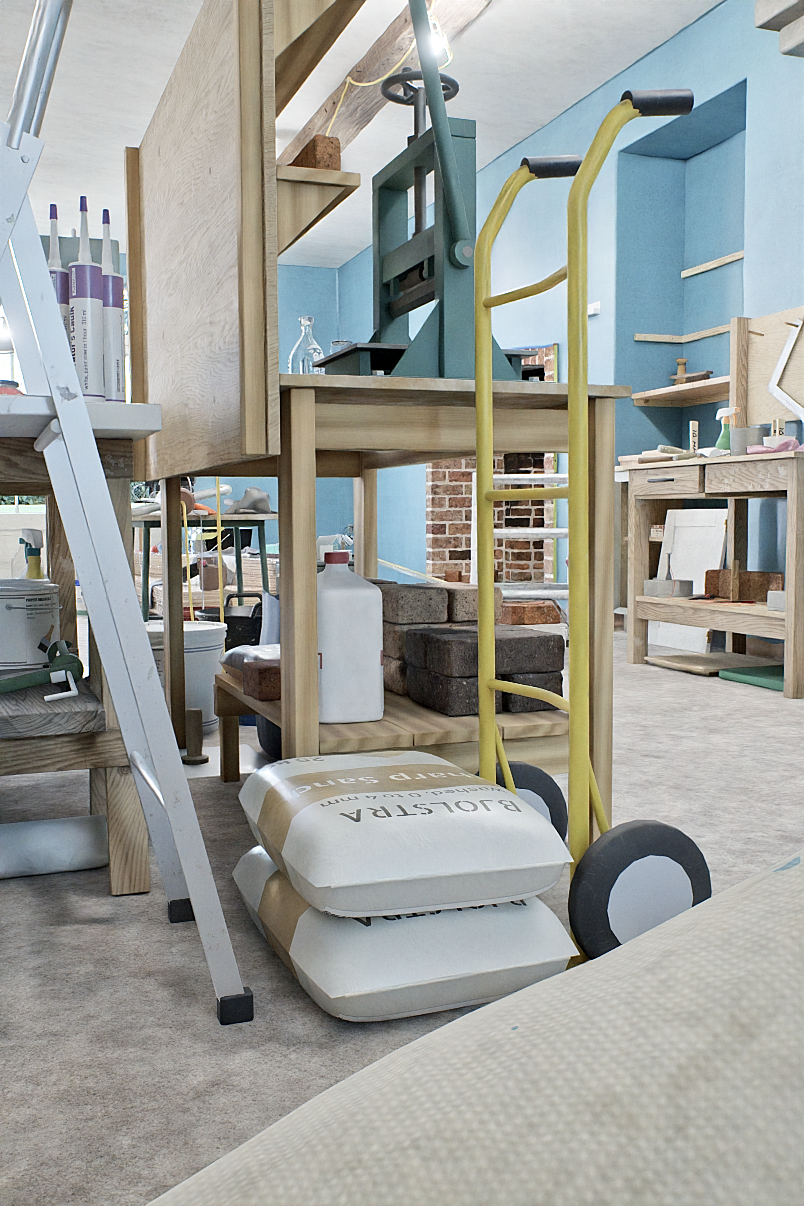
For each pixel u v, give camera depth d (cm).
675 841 144.3
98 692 201.6
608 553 191.9
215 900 131.4
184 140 224.4
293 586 173.8
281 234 168.9
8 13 479.5
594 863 141.2
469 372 189.0
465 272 187.5
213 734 311.1
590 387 186.8
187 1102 115.3
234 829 216.2
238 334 185.6
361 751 182.0
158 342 263.1
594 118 574.9
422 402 196.6
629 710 344.3
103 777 206.0
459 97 579.7
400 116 606.6
